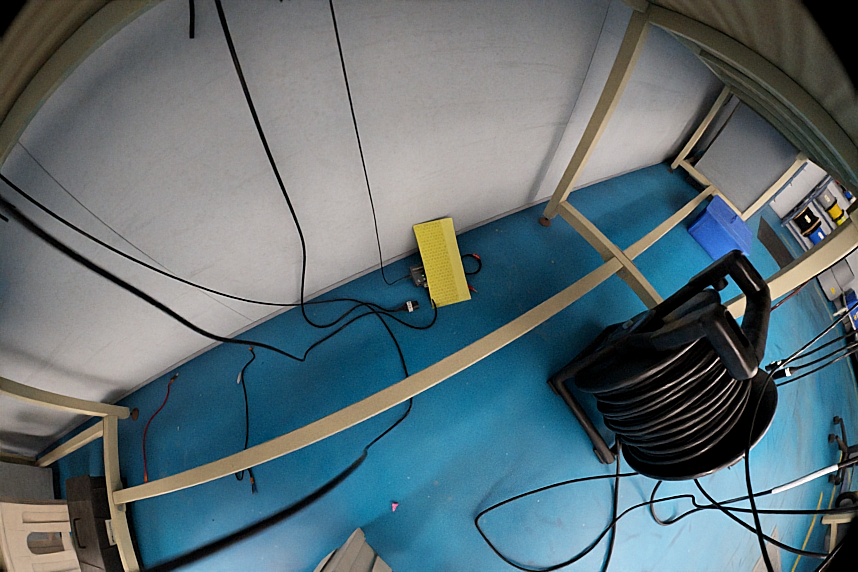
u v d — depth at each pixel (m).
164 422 0.490
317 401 0.521
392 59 0.258
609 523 0.328
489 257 0.692
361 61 0.246
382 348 0.577
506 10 0.225
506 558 0.331
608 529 0.317
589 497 0.367
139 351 0.437
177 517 0.358
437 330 0.591
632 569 0.253
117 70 0.091
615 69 0.289
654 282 0.608
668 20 0.134
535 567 0.311
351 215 0.485
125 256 0.243
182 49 0.127
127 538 0.235
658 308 0.323
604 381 0.322
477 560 0.336
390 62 0.261
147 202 0.236
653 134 0.703
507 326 0.460
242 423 0.497
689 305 0.276
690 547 0.225
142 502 0.358
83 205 0.163
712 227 0.591
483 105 0.382
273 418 0.503
